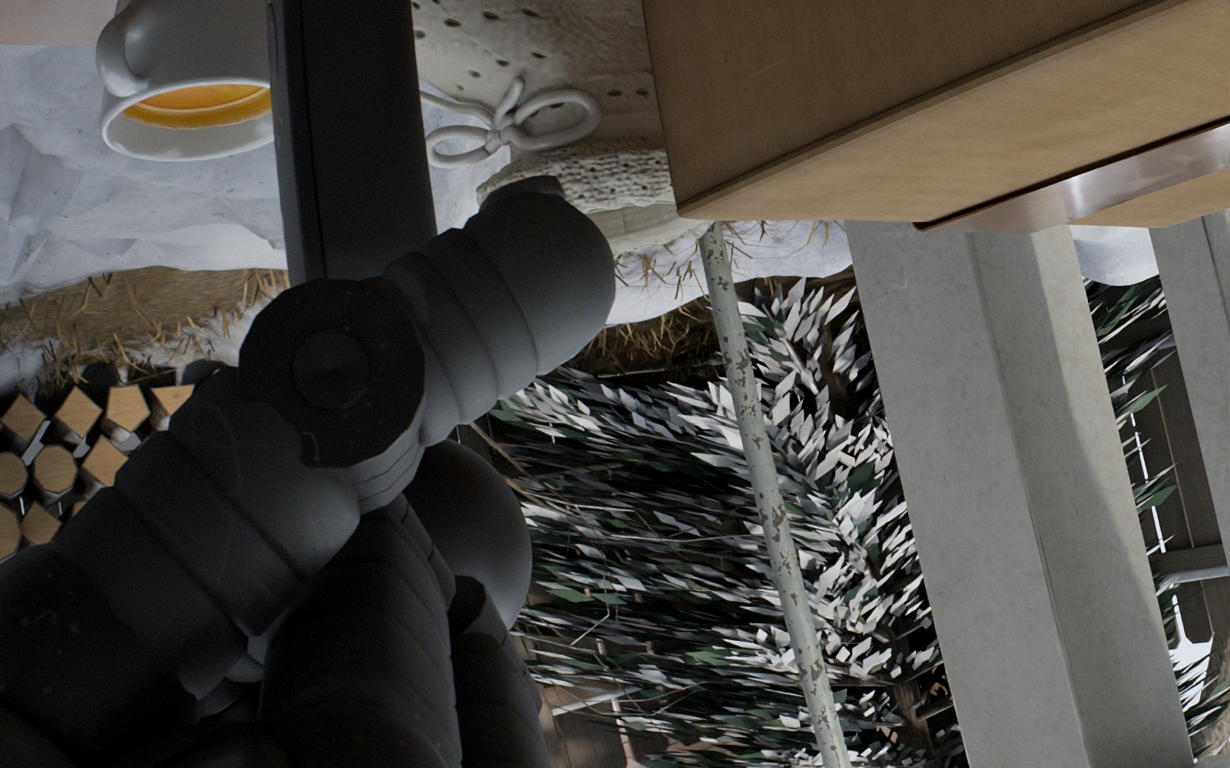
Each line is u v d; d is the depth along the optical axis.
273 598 0.091
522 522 0.227
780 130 0.223
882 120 0.210
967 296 0.653
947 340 0.664
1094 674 0.644
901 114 0.208
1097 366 0.707
